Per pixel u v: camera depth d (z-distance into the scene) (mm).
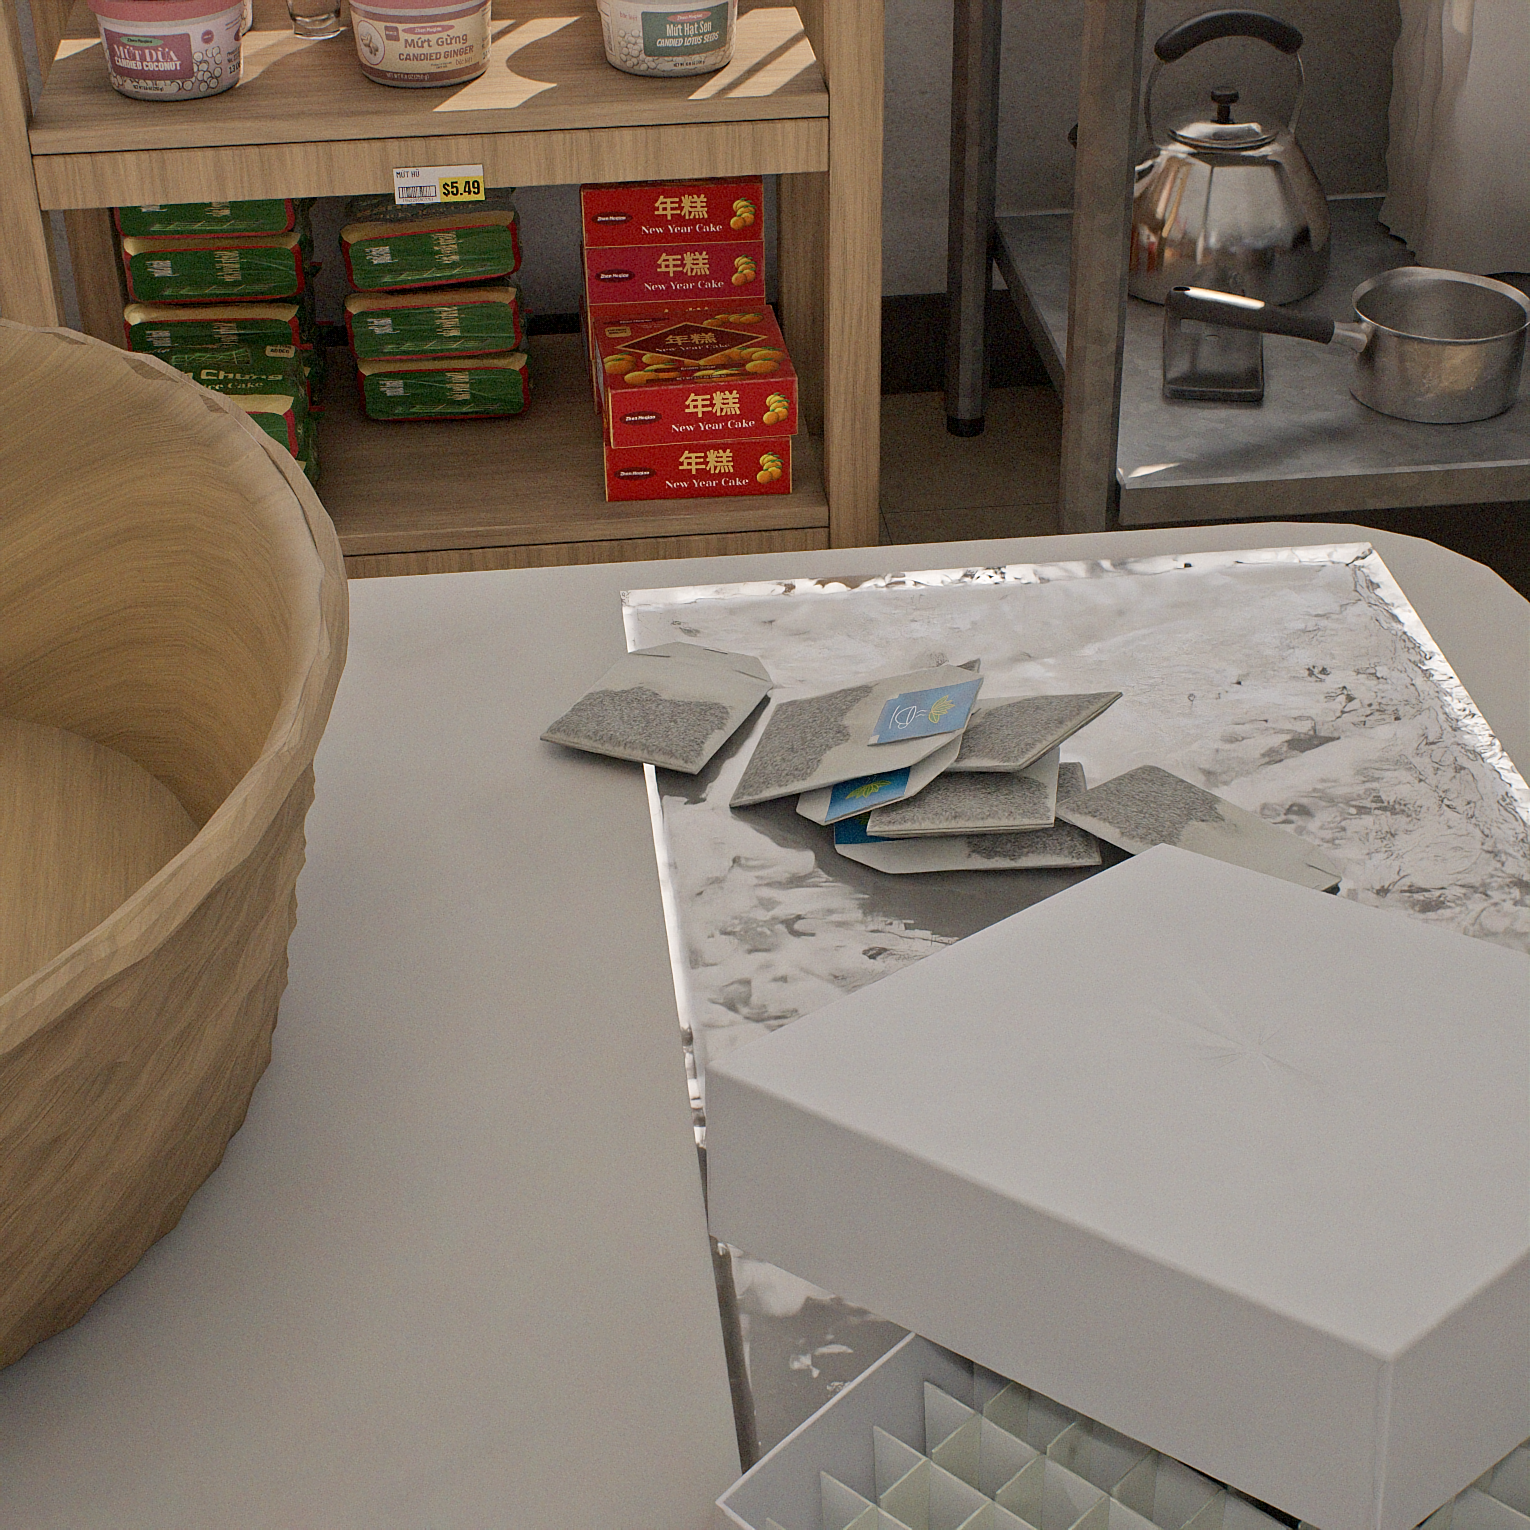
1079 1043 467
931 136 2451
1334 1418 386
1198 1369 401
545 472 2224
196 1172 539
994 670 726
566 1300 525
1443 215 2259
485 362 2280
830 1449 441
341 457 2253
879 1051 465
